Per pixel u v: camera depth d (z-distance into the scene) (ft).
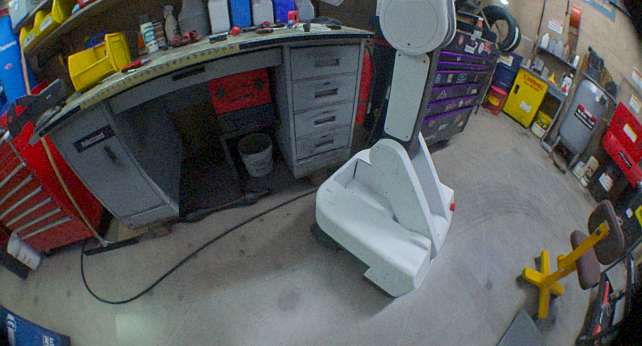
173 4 2.575
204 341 2.060
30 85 1.045
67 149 1.413
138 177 2.291
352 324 2.383
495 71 7.151
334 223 2.435
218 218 3.765
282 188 4.352
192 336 2.080
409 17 1.067
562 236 2.551
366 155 3.256
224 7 2.622
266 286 2.843
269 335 2.263
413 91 1.533
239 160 5.020
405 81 1.537
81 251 2.583
